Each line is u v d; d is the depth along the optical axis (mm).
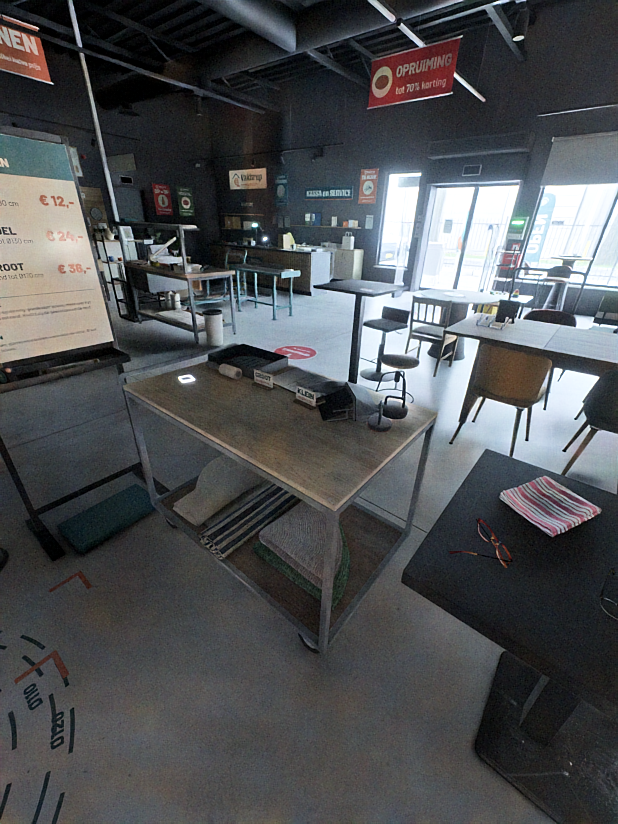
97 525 1864
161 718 1192
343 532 1648
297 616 1328
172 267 4588
